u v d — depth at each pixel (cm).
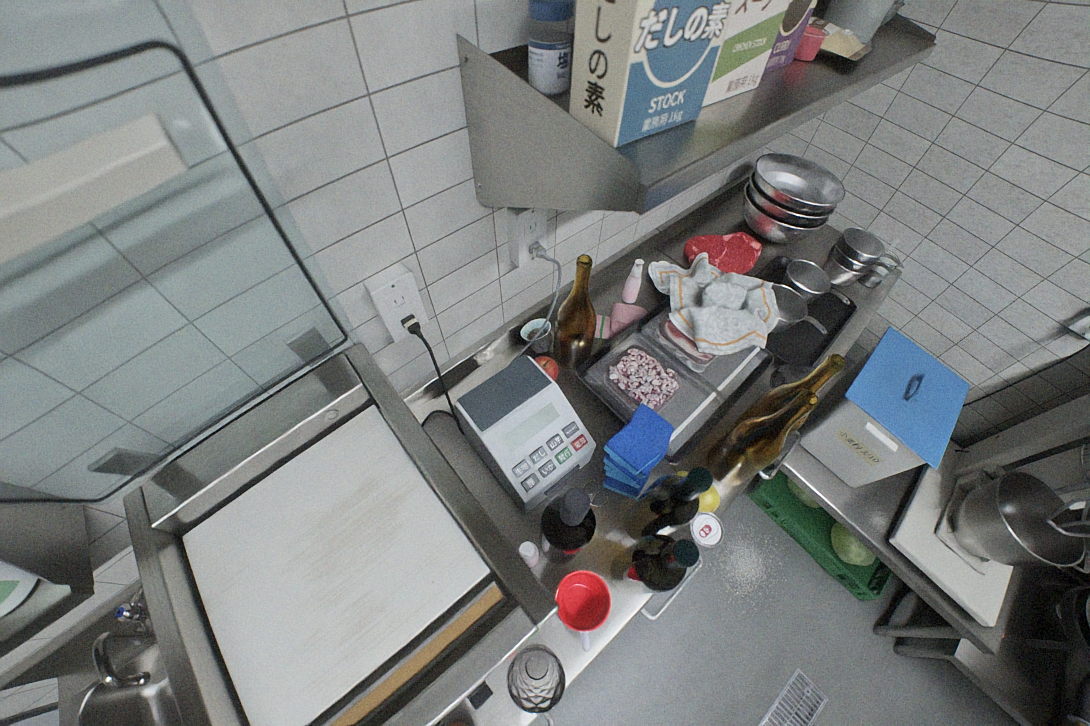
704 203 113.6
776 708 115.5
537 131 39.1
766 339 86.1
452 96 44.5
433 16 36.7
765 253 111.0
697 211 113.5
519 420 65.5
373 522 45.3
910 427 90.8
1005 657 96.6
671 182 34.7
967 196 86.6
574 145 36.3
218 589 40.1
